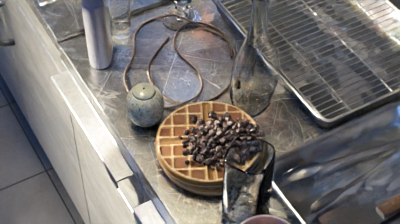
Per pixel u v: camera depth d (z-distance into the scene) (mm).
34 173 2307
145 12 1573
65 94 1488
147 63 1479
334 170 1314
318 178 1303
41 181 2288
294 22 1554
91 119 1447
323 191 1286
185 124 1331
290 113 1398
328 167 1318
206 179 1255
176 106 1399
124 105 1409
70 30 1522
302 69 1469
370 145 1350
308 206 1266
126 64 1477
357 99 1420
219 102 1364
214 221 1248
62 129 1818
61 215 2211
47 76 1734
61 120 1786
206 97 1422
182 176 1259
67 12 1557
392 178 1304
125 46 1508
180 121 1337
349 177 1305
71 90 1494
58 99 1722
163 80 1450
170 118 1340
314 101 1416
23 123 2433
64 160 1957
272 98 1422
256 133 1299
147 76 1456
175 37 1518
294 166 1308
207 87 1439
